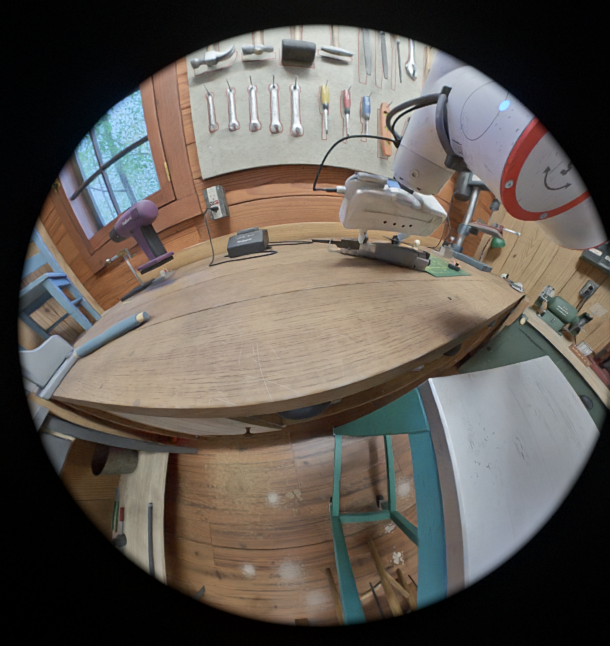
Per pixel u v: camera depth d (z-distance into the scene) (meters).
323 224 0.475
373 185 0.121
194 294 0.173
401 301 0.140
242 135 0.169
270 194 0.359
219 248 0.424
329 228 0.492
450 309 0.131
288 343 0.099
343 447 0.615
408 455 0.524
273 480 0.466
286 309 0.130
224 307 0.138
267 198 0.371
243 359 0.087
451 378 0.066
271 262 0.255
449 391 0.060
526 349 0.320
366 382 0.086
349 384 0.077
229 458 0.520
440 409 0.054
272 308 0.132
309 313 0.125
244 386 0.073
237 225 0.403
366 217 0.166
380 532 0.229
